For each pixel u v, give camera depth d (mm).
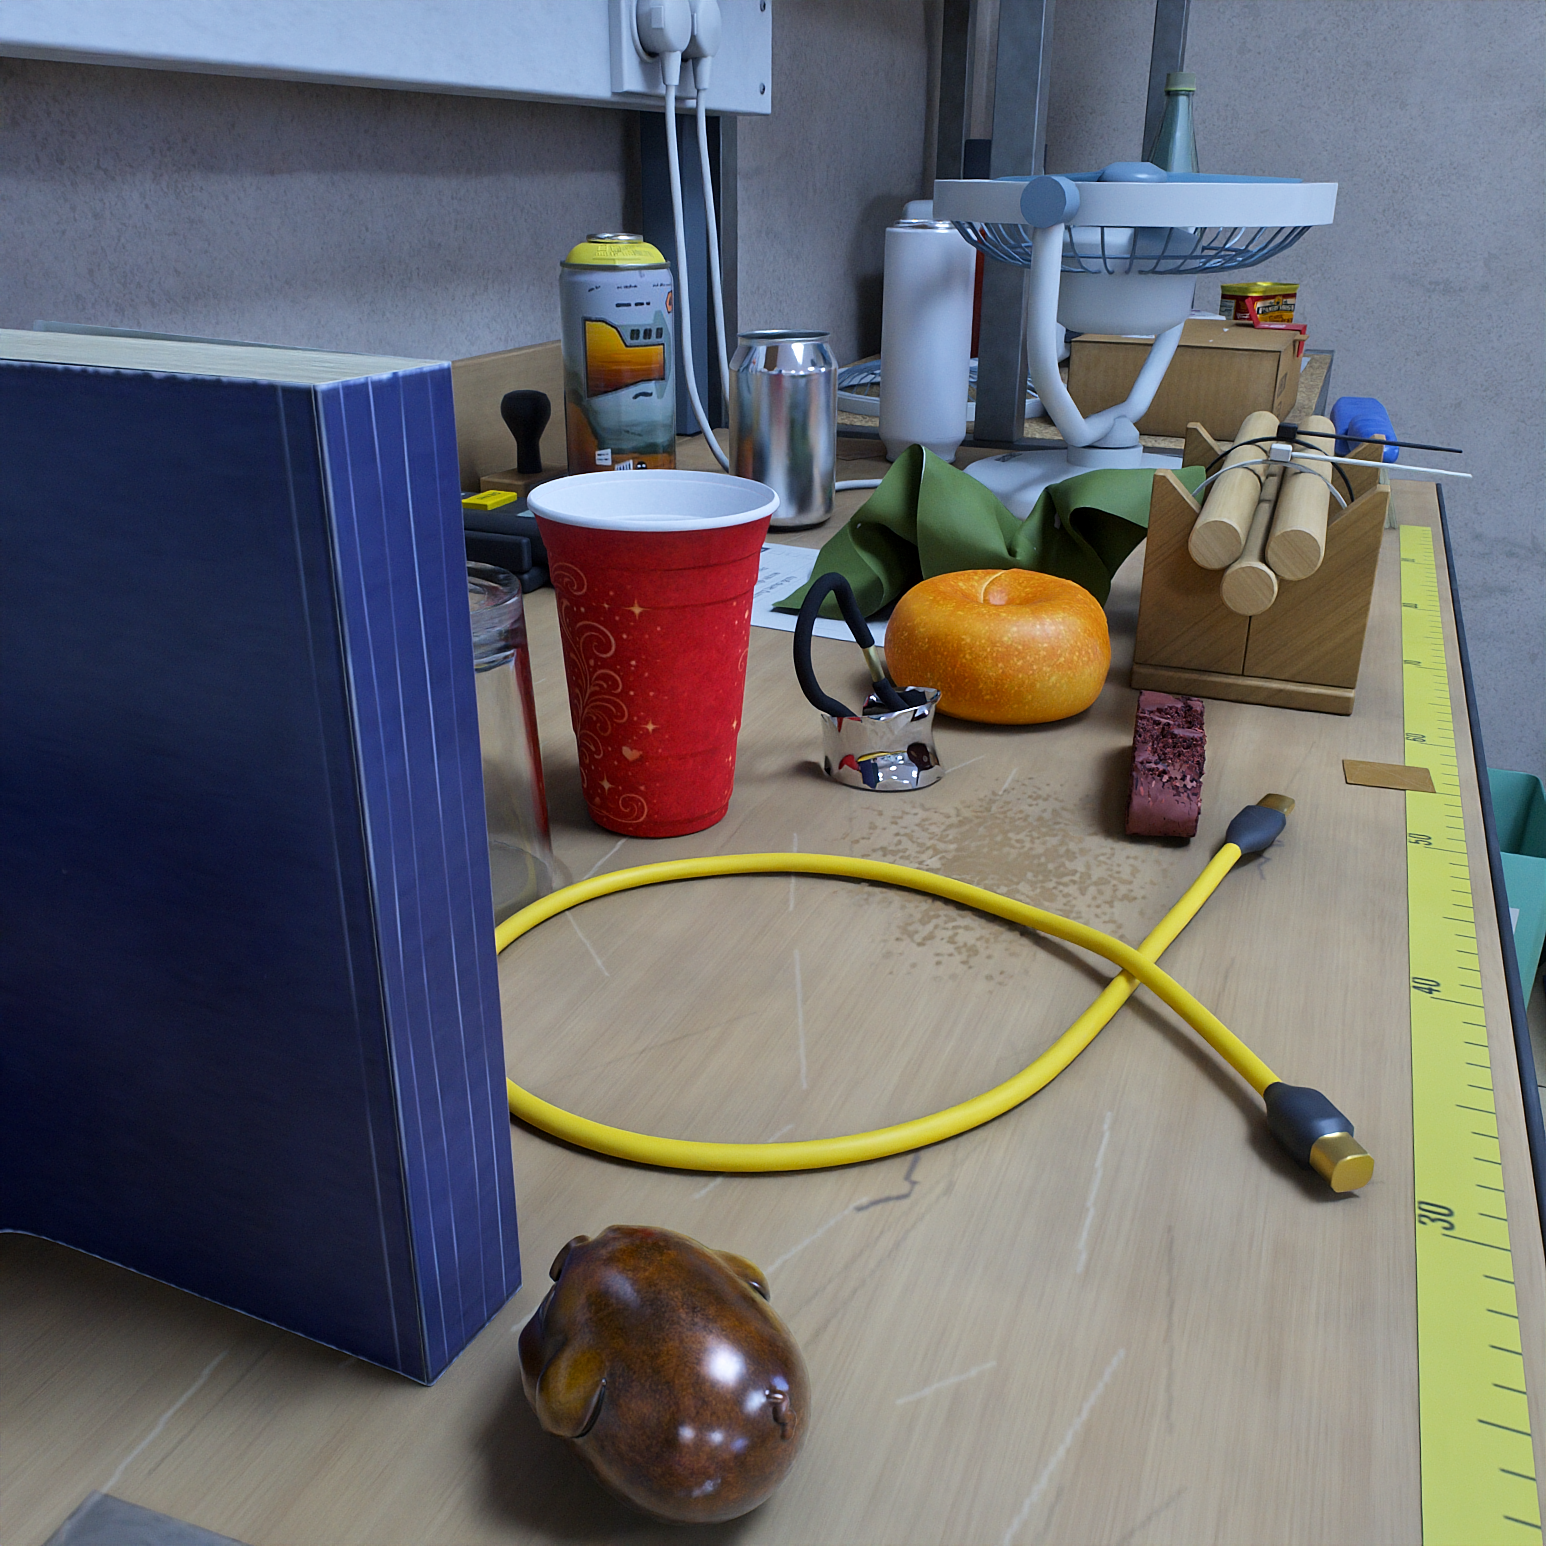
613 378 804
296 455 196
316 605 204
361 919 223
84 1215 286
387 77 683
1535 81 1818
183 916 241
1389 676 629
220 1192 265
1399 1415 255
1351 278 1975
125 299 699
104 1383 259
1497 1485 241
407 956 230
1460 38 1832
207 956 242
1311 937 414
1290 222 790
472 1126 256
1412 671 634
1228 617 590
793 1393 226
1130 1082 347
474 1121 256
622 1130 319
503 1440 248
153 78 695
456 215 938
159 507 210
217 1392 258
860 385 1465
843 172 1588
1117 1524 234
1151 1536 232
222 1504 236
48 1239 293
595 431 817
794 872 450
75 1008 263
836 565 759
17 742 243
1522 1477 242
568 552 432
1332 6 1871
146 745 230
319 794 218
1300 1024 371
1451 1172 316
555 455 1034
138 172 695
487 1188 264
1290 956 403
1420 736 561
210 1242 271
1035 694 551
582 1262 238
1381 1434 251
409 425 208
